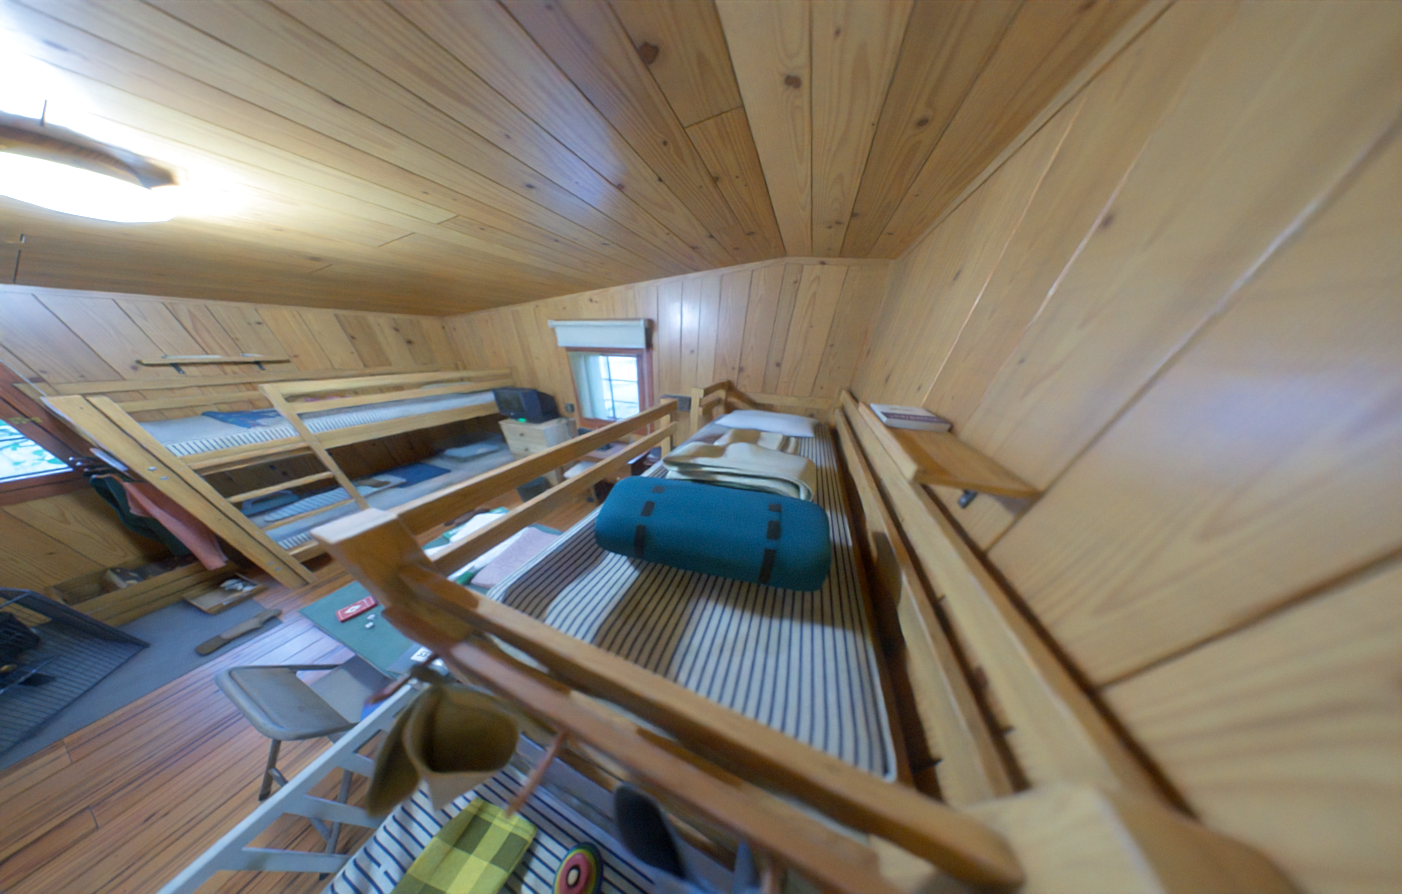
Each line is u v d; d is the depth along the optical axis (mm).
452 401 2387
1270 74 232
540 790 759
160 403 1653
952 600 362
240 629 1492
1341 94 194
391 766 386
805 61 479
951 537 411
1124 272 306
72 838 889
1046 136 502
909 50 444
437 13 401
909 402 794
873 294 1537
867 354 1550
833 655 474
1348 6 201
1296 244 196
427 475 2530
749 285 1725
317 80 482
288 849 878
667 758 249
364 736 634
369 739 867
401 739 420
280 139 597
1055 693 227
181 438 1374
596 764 735
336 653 1420
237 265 1238
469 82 501
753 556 514
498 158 691
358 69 469
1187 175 271
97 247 1005
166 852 868
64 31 396
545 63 477
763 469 897
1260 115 232
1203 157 263
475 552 575
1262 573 175
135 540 1706
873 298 1545
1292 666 158
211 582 1756
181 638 1470
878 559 723
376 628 979
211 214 849
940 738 323
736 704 412
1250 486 188
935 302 800
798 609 557
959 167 700
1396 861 124
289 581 1749
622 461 1019
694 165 761
